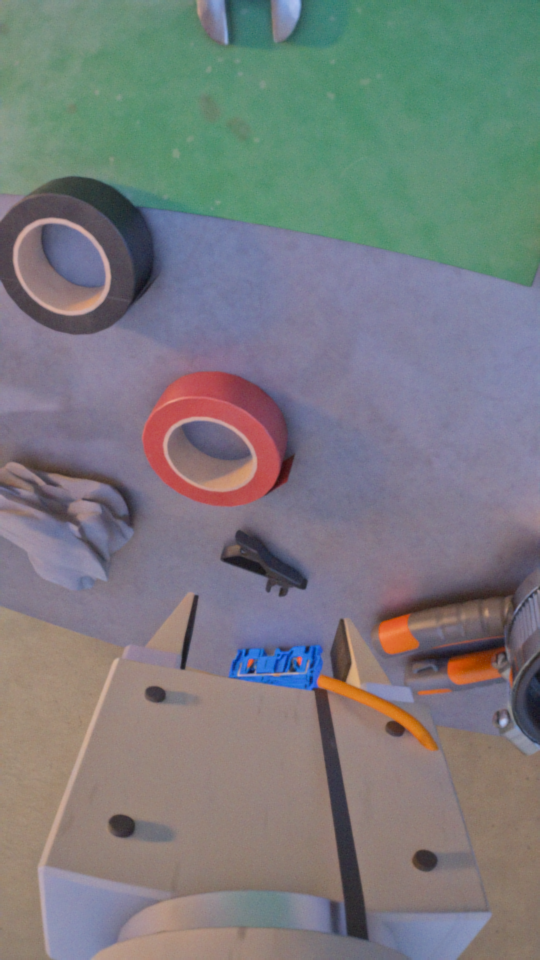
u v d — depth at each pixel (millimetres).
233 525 298
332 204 186
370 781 149
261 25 152
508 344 205
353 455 254
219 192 191
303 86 163
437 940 111
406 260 195
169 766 144
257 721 167
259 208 192
